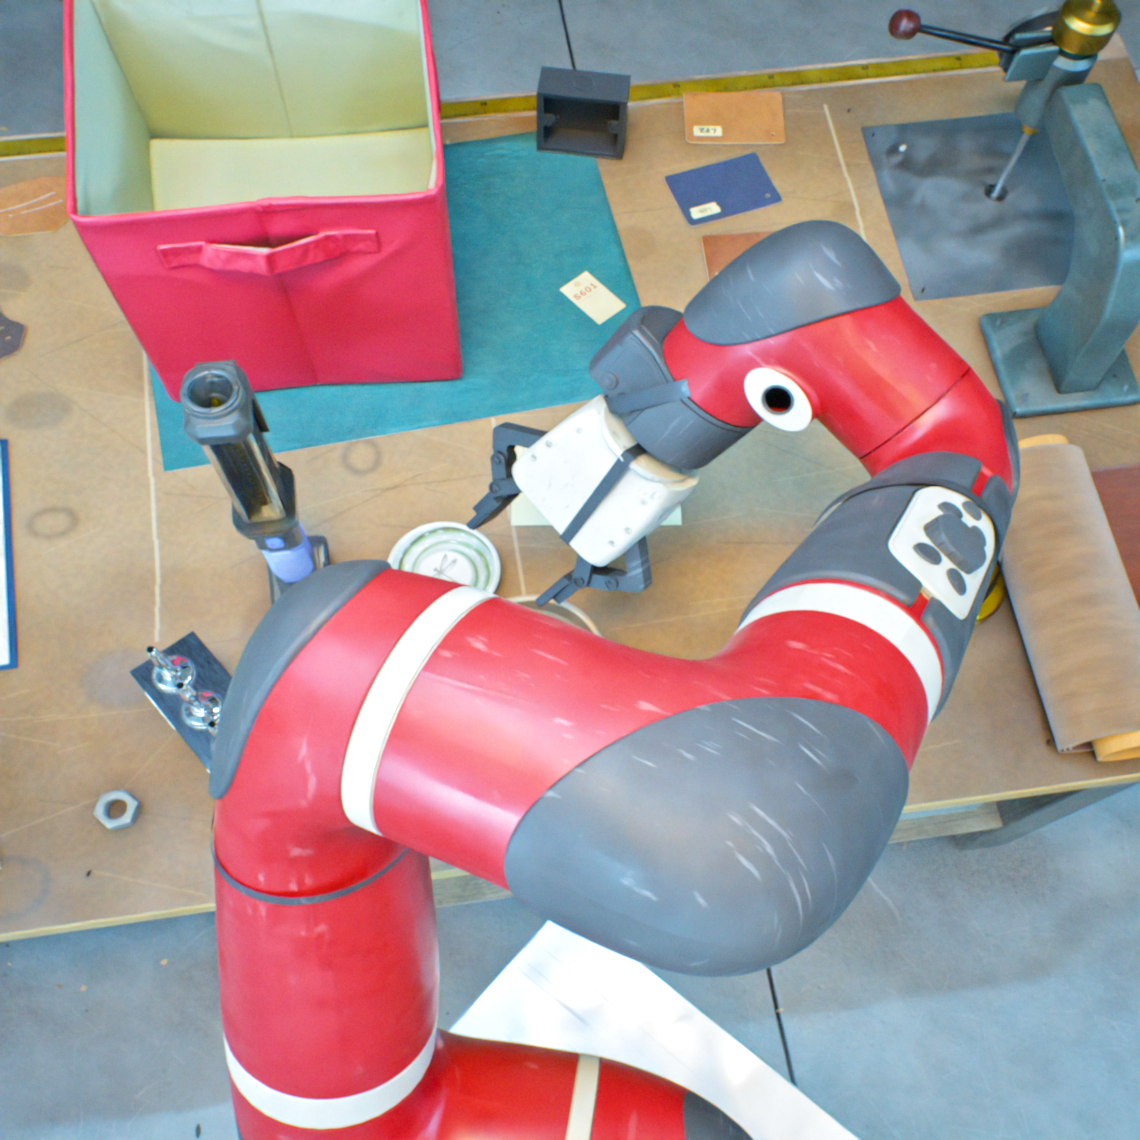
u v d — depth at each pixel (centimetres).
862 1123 176.7
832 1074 179.0
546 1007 108.2
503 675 43.5
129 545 113.9
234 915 54.1
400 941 57.7
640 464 84.3
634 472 84.8
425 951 60.3
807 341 72.9
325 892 52.7
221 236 97.0
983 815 173.6
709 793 40.6
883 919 187.4
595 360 82.8
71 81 97.9
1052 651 107.2
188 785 105.8
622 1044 107.3
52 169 129.4
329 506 116.0
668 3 254.8
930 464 66.0
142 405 119.4
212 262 98.6
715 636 112.3
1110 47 140.0
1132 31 255.4
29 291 123.8
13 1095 174.8
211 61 114.2
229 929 55.3
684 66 248.8
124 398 119.6
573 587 93.7
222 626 111.2
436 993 64.1
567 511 89.2
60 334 122.0
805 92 136.3
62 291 123.9
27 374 120.2
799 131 134.3
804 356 73.5
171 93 117.3
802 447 119.8
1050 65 113.3
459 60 247.6
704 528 116.3
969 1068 179.9
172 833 104.2
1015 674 111.8
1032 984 184.5
